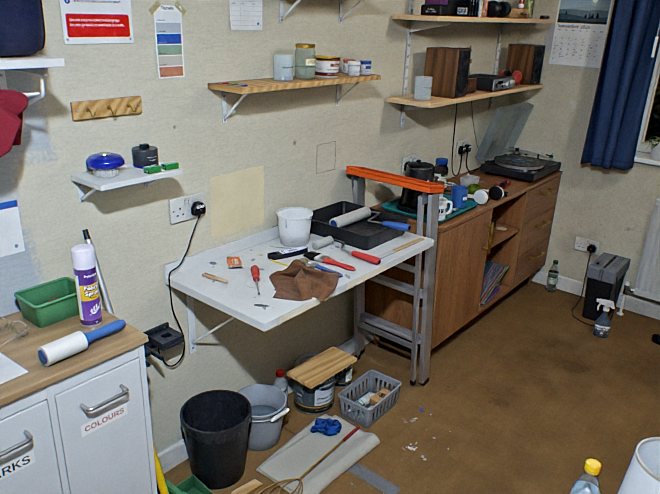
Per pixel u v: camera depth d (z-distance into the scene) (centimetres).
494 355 318.9
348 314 305.5
